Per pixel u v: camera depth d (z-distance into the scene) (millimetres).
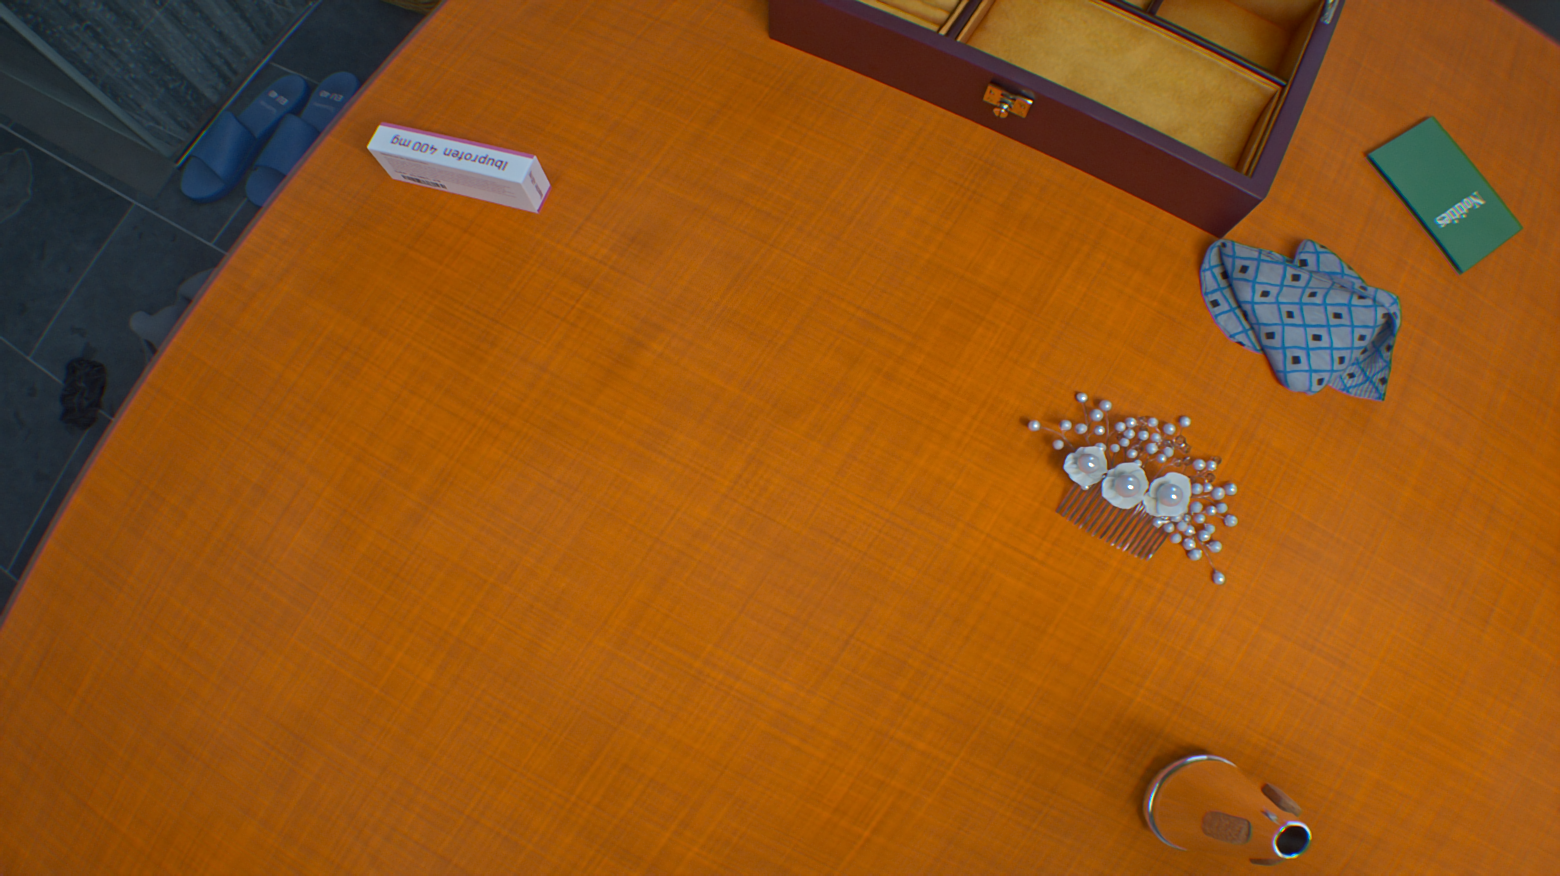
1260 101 590
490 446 591
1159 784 526
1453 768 550
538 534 581
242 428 593
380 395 597
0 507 1433
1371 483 586
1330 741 556
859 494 586
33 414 1464
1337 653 566
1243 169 566
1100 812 550
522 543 580
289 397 597
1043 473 588
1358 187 625
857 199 620
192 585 574
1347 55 646
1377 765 552
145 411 596
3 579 1410
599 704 563
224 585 575
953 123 631
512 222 618
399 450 591
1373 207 622
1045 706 562
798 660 568
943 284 610
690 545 580
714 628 571
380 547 580
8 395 1470
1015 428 593
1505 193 627
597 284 610
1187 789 498
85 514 583
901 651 569
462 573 577
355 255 615
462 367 600
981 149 627
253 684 563
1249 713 560
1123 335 604
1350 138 632
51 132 1564
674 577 577
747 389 597
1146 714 561
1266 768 553
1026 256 613
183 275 1507
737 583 576
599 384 598
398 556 579
